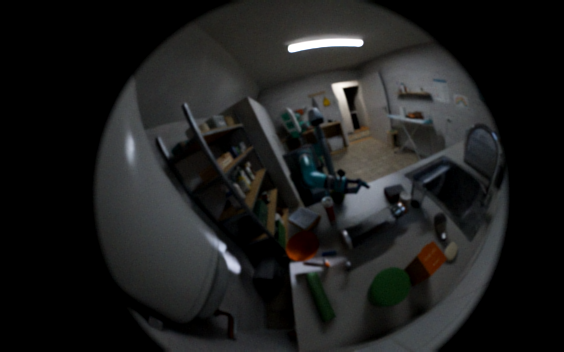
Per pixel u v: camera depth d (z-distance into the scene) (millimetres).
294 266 404
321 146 757
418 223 320
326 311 225
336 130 3312
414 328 68
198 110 861
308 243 451
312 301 283
